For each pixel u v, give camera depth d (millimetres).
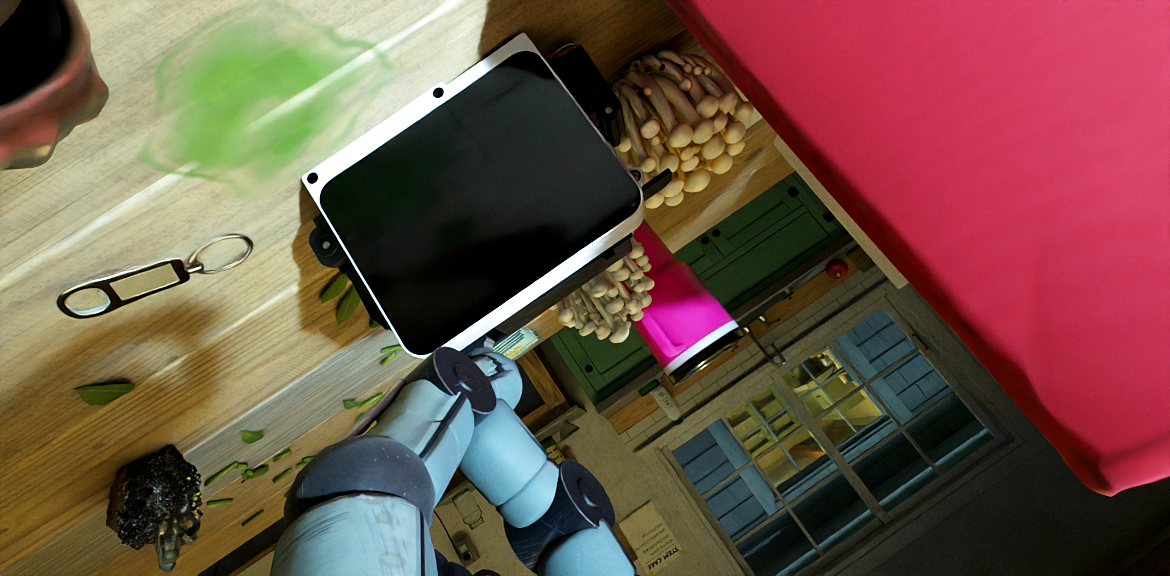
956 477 3106
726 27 207
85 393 386
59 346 341
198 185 300
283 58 268
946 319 187
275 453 692
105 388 393
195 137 276
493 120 327
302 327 479
